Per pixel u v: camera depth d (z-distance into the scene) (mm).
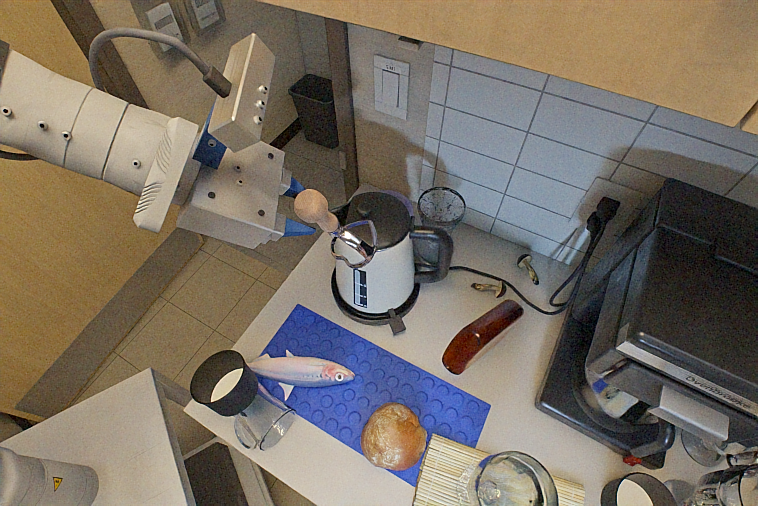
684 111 225
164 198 279
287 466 592
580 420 586
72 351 1447
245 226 344
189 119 1708
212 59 1686
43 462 593
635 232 527
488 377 668
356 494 569
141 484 693
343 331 718
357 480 580
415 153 793
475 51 263
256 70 266
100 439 737
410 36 278
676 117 493
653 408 400
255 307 1768
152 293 1749
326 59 2156
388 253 583
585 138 579
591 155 594
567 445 603
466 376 670
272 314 744
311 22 2018
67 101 266
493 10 237
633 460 560
